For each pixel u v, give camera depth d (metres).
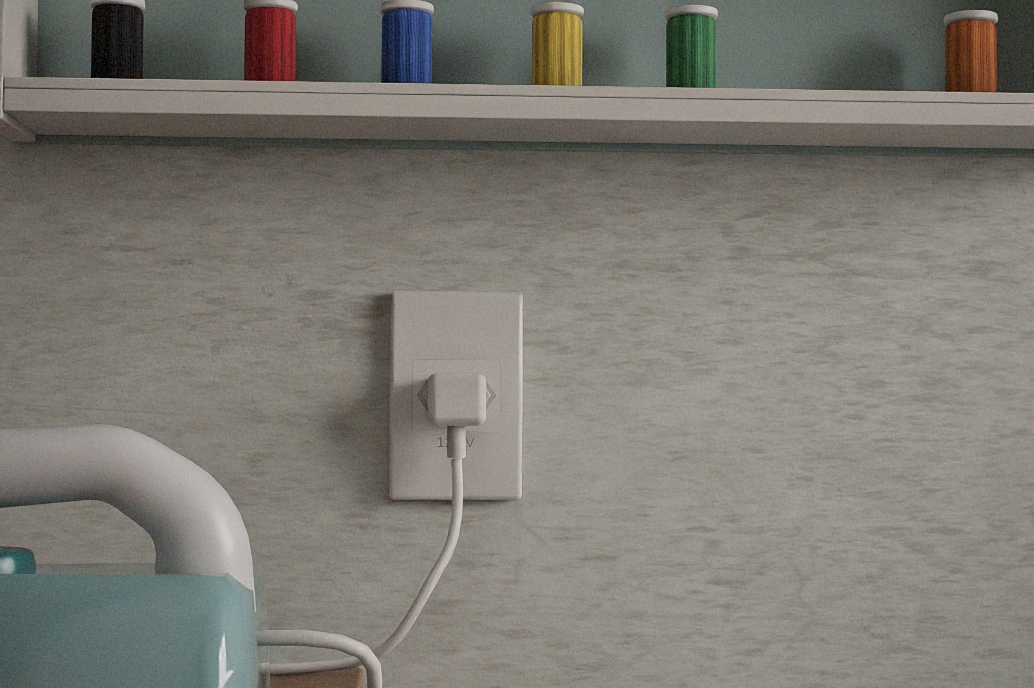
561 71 0.932
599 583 0.981
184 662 0.606
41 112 0.893
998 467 0.997
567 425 0.984
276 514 0.974
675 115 0.908
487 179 0.988
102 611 0.614
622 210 0.991
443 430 0.971
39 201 0.974
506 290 0.986
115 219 0.976
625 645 0.981
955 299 1.000
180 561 0.638
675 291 0.991
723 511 0.987
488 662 0.976
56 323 0.972
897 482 0.993
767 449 0.990
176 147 0.980
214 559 0.638
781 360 0.993
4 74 0.893
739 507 0.988
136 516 0.645
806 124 0.916
